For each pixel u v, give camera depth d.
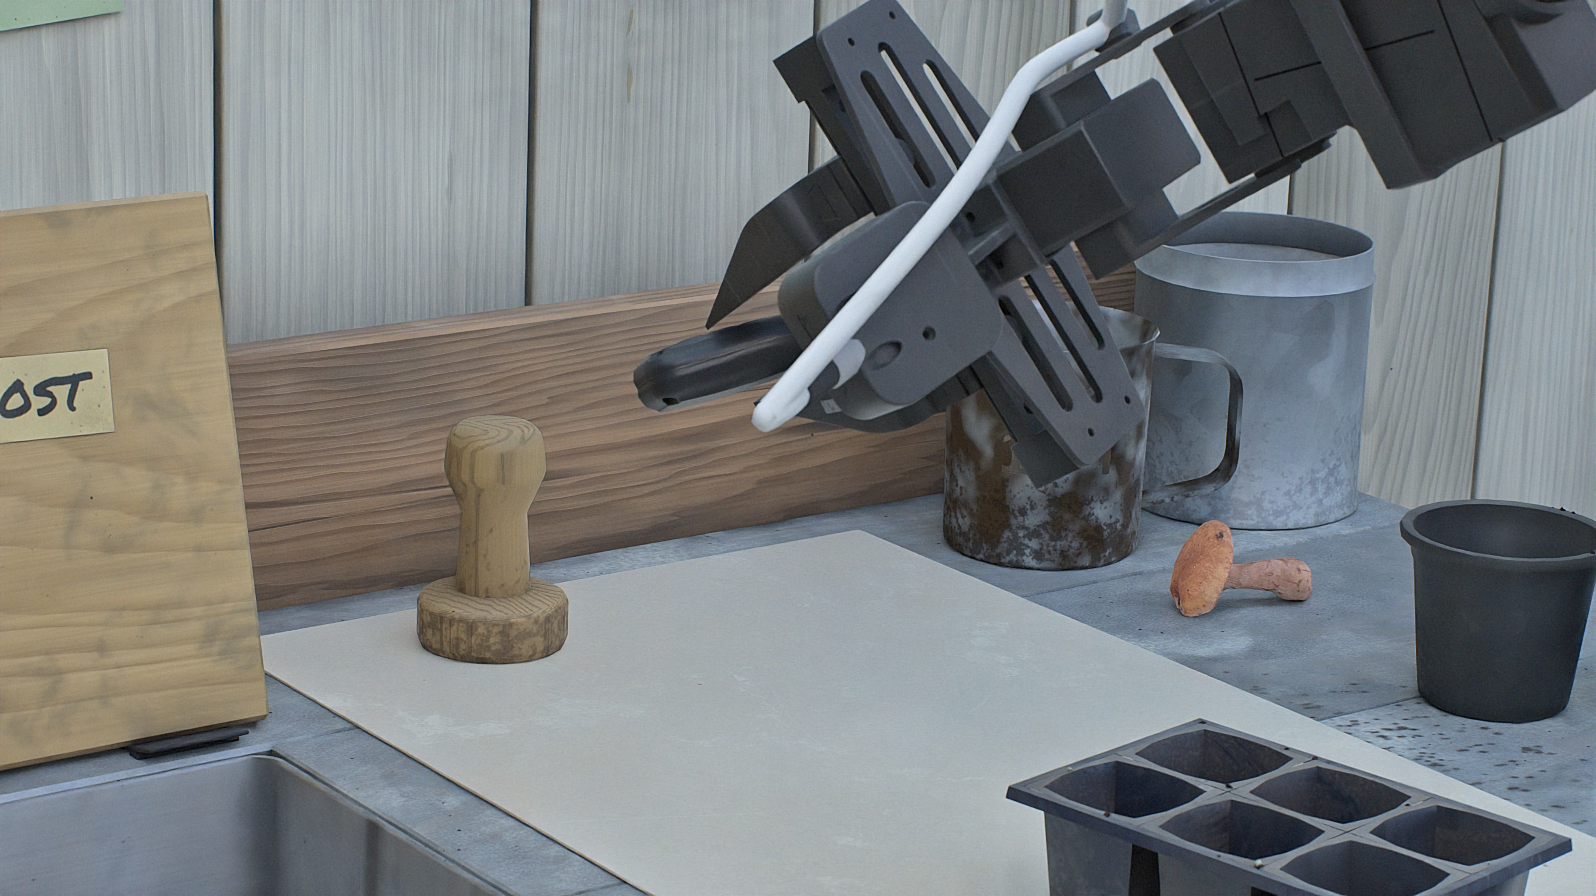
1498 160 1.878
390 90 1.496
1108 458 1.547
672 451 1.570
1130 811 1.192
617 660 1.423
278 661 1.408
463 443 1.405
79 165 1.425
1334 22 1.025
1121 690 1.412
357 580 1.493
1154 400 1.630
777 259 1.167
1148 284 1.626
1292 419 1.611
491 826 1.263
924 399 1.160
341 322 1.508
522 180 1.543
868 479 1.635
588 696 1.384
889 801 1.293
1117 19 1.104
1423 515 1.426
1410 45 1.020
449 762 1.314
